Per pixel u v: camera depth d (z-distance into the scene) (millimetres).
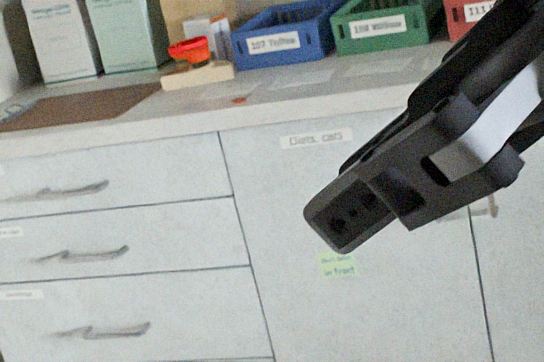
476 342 1714
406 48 1783
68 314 1954
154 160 1767
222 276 1815
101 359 1972
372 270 1721
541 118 260
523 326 1677
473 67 282
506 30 274
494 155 245
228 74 1862
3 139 1822
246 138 1699
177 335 1895
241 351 1865
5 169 1870
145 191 1797
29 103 2015
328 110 1606
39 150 1798
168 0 2034
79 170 1822
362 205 318
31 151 1804
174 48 1837
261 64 1887
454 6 1734
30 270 1942
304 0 2063
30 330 2000
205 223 1785
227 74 1863
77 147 1771
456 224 1644
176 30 2054
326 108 1606
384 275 1718
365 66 1718
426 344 1744
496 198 1607
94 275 1900
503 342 1699
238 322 1843
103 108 1859
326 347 1807
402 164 269
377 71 1666
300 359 1833
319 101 1605
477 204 1620
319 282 1761
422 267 1691
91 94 2007
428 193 270
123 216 1830
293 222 1732
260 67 1890
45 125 1837
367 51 1817
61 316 1962
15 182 1874
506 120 249
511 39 265
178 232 1808
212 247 1799
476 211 1625
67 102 1987
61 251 1902
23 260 1938
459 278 1679
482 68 269
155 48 2085
